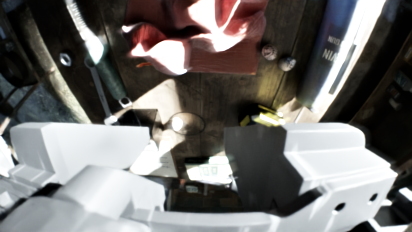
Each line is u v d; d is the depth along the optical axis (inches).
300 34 9.20
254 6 7.95
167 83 13.04
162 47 8.11
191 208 132.27
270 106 14.61
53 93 56.96
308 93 10.71
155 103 14.82
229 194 140.54
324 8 7.49
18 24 31.02
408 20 23.78
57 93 57.06
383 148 50.30
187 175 28.02
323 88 9.80
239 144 2.93
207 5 6.78
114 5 8.10
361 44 8.69
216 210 131.01
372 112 46.88
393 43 31.77
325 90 9.94
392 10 24.18
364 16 6.55
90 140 2.47
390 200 41.16
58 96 58.46
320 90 9.98
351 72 44.58
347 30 6.44
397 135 42.83
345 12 5.85
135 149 3.88
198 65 11.60
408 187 33.52
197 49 10.54
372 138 57.77
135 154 3.89
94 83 12.93
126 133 3.51
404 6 20.14
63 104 62.44
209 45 8.57
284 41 9.75
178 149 21.07
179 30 9.14
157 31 8.34
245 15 8.52
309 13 7.98
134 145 3.84
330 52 7.88
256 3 7.69
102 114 16.18
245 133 2.60
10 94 38.05
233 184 9.49
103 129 2.79
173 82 12.96
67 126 1.99
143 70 12.07
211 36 7.96
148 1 8.01
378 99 42.84
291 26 8.86
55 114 68.19
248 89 13.22
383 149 50.24
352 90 50.56
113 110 15.65
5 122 28.40
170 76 12.51
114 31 9.48
